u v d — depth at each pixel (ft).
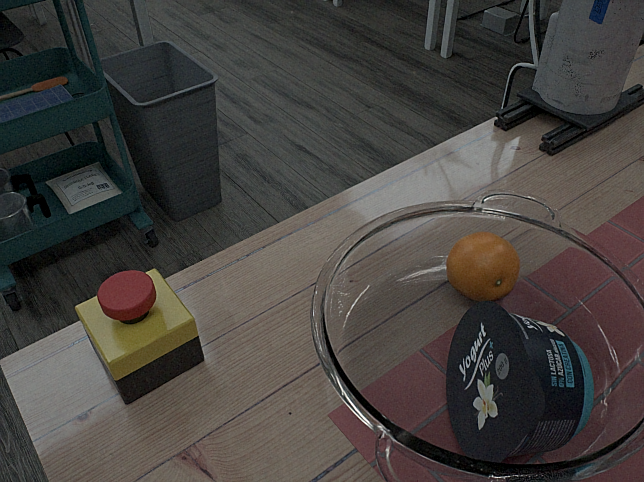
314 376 1.497
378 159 6.455
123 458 1.343
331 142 6.721
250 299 1.695
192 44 8.734
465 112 7.156
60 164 5.591
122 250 5.449
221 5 9.847
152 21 9.401
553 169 2.134
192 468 1.322
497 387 1.195
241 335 1.599
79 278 5.191
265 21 9.316
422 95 7.482
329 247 1.850
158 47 5.569
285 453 1.345
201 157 5.415
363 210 1.981
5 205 4.888
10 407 4.243
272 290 1.719
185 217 5.742
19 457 3.957
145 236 5.358
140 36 5.717
